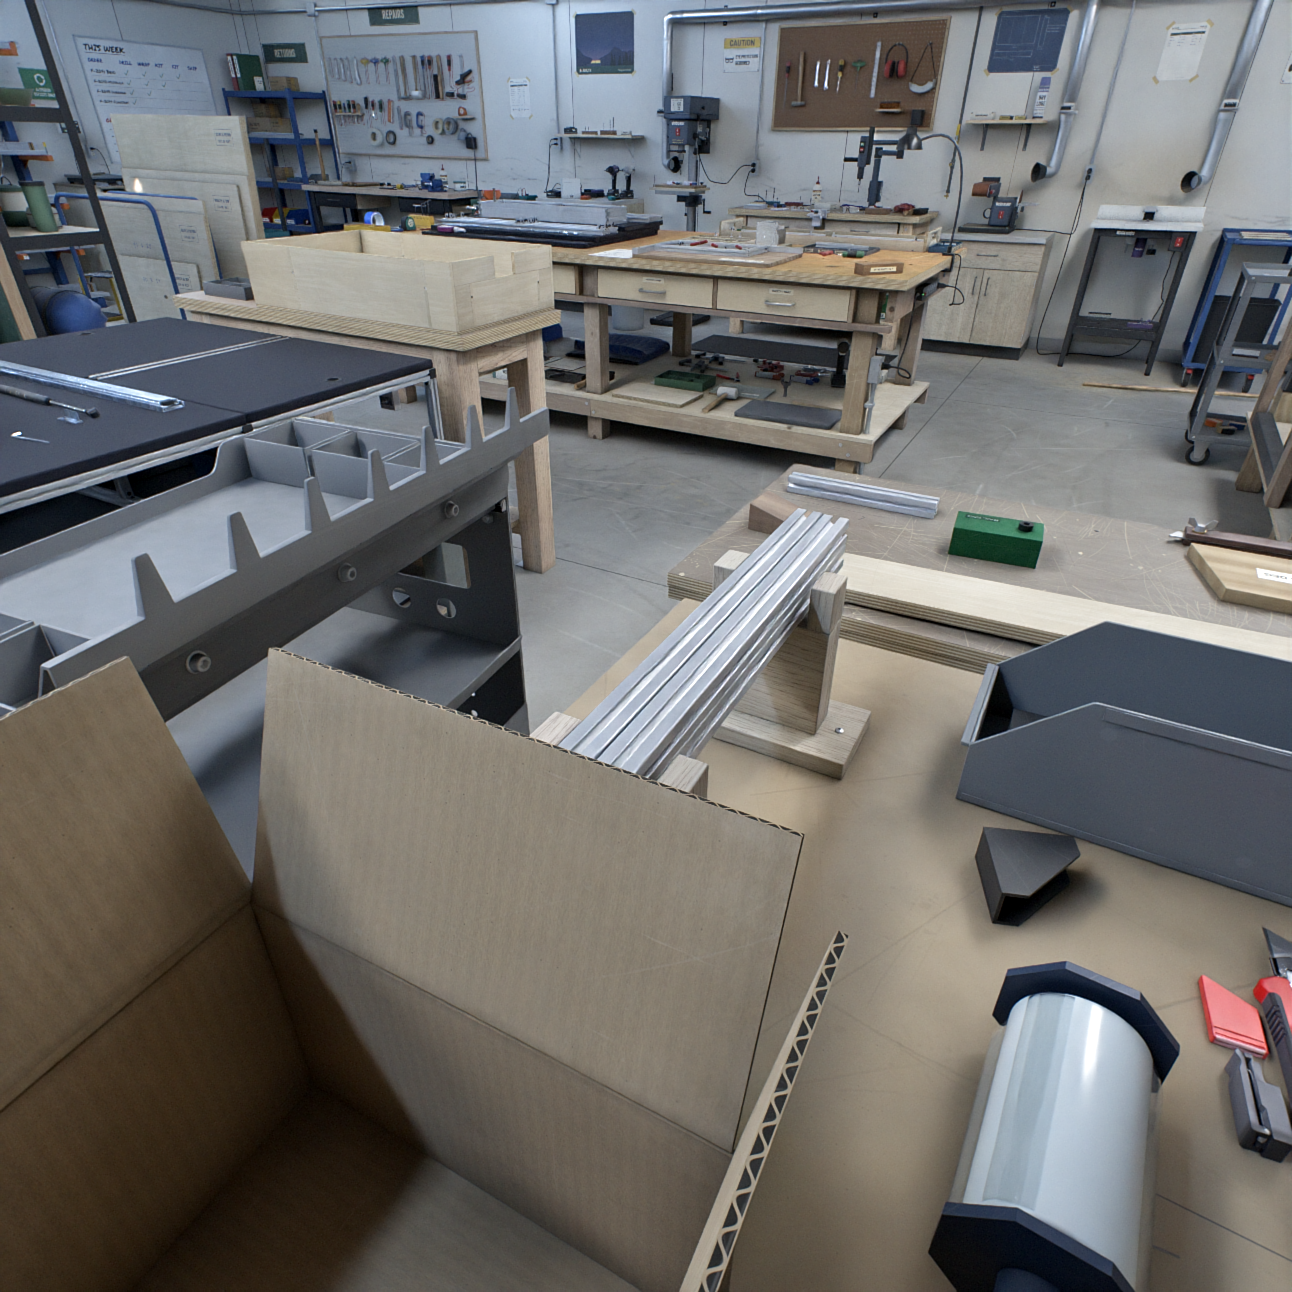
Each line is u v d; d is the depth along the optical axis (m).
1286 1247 0.426
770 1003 0.537
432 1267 0.406
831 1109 0.479
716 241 4.053
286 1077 0.459
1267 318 5.047
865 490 1.250
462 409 2.419
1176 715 0.720
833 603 0.676
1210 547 1.099
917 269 3.498
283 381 2.047
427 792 0.342
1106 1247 0.358
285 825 0.382
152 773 0.358
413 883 0.352
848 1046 0.512
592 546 3.240
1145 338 5.529
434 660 1.211
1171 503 3.667
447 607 2.561
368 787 0.356
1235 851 0.610
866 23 5.860
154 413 1.804
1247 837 0.601
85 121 7.342
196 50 7.984
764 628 0.617
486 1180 0.426
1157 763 0.607
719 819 0.285
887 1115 0.477
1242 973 0.562
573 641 2.630
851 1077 0.496
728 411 4.006
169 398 1.838
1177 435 4.500
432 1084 0.402
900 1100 0.484
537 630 2.686
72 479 1.538
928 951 0.572
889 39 5.840
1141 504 3.655
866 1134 0.468
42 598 0.842
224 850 0.388
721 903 0.290
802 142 6.411
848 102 6.126
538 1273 0.404
